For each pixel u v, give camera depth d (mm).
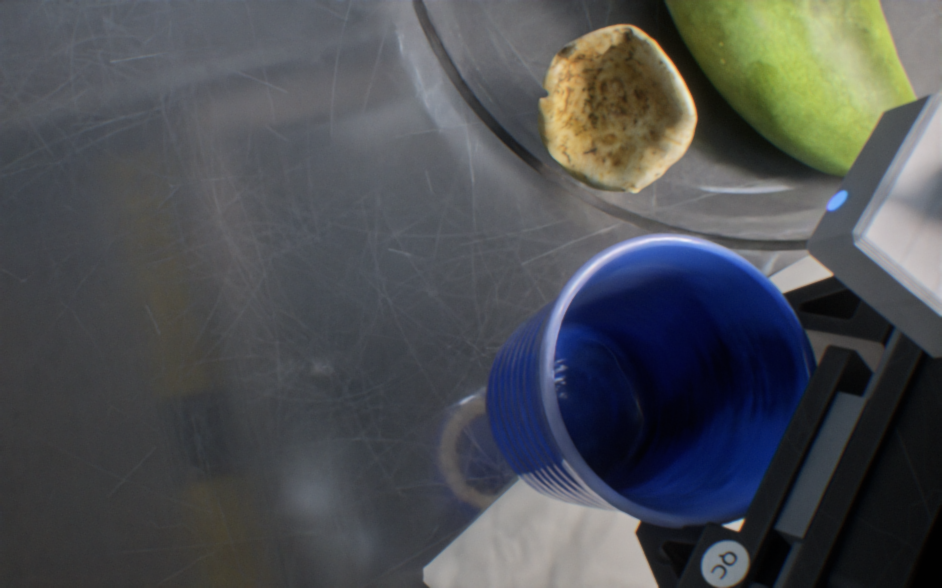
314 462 551
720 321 438
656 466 460
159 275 565
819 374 378
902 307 273
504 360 446
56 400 553
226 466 550
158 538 544
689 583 369
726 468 428
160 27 586
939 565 352
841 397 374
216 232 569
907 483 353
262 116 579
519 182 577
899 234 265
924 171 269
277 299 564
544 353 394
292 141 578
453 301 566
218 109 579
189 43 585
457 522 549
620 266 416
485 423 557
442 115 582
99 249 566
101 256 565
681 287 435
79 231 567
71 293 562
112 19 586
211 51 584
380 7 590
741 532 368
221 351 559
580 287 402
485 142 580
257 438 553
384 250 569
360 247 569
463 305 566
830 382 375
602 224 574
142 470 549
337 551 545
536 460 427
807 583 350
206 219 570
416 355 561
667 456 460
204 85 581
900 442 359
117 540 543
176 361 558
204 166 574
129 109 578
